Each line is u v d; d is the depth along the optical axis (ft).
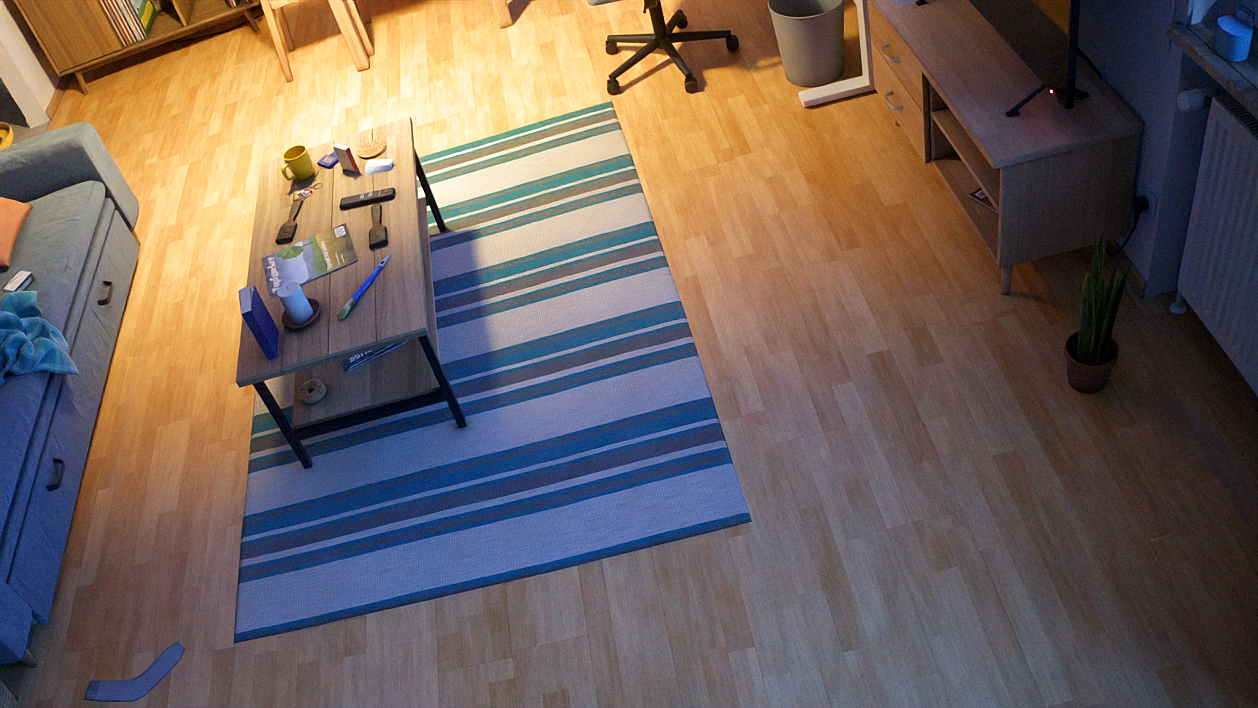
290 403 11.696
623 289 11.313
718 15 14.557
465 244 12.658
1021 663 7.361
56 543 10.905
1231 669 6.782
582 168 12.985
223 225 14.661
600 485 9.667
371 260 10.449
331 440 11.112
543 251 12.134
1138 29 7.965
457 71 15.597
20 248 13.089
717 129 12.764
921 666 7.610
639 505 9.386
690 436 9.726
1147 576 7.450
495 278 12.070
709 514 9.095
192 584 10.381
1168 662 6.977
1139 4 7.832
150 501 11.364
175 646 9.898
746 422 9.667
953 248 10.300
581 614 8.853
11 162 13.677
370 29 17.462
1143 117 8.298
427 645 9.105
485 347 11.354
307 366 9.766
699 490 9.295
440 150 14.262
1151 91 8.043
